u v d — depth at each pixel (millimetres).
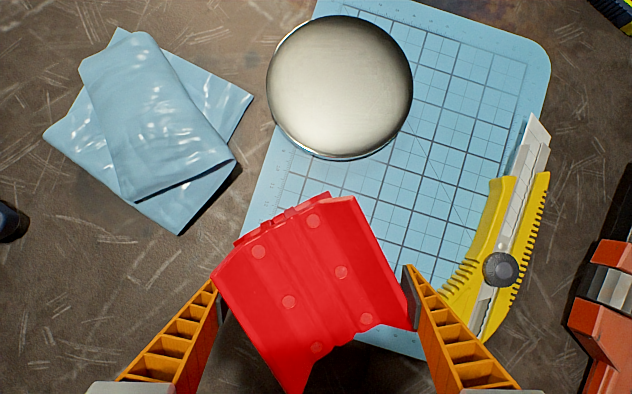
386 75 248
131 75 229
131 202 238
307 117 244
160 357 126
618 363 231
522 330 254
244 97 253
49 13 257
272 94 244
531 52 264
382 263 169
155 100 225
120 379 117
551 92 266
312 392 245
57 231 247
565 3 272
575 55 269
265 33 261
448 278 250
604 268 235
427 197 254
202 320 145
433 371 140
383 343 246
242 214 252
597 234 260
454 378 119
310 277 187
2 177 248
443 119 258
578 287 250
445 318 154
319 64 247
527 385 251
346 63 247
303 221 181
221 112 251
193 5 261
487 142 258
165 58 240
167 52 254
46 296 243
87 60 240
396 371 248
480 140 258
